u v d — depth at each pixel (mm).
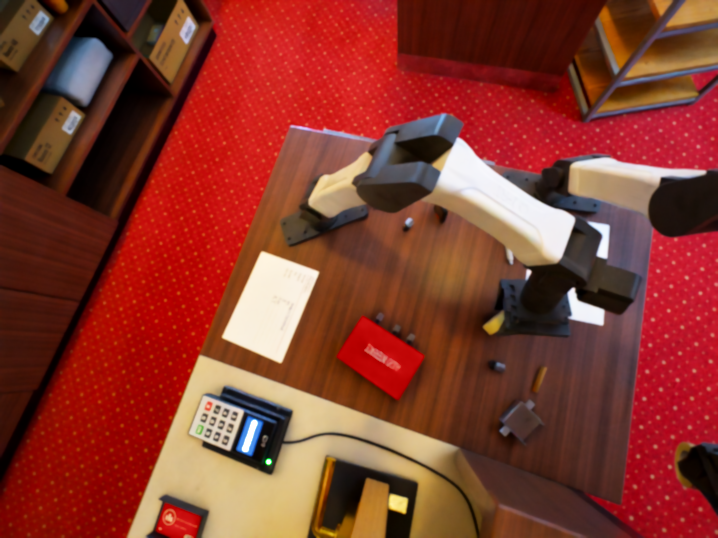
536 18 1350
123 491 1414
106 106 1480
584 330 657
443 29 1510
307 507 638
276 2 2035
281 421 649
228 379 719
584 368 640
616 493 584
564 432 617
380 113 1738
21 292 1321
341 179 511
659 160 1493
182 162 1815
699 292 1336
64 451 1489
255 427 650
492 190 374
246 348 732
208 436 654
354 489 625
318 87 1831
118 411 1505
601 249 692
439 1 1401
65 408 1540
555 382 640
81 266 1526
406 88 1758
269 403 686
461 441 634
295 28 1962
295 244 780
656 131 1529
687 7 1136
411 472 631
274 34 1970
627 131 1546
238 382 715
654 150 1507
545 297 509
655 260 1387
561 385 637
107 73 1532
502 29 1432
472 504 606
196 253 1662
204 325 1559
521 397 640
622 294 430
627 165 497
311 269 759
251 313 751
